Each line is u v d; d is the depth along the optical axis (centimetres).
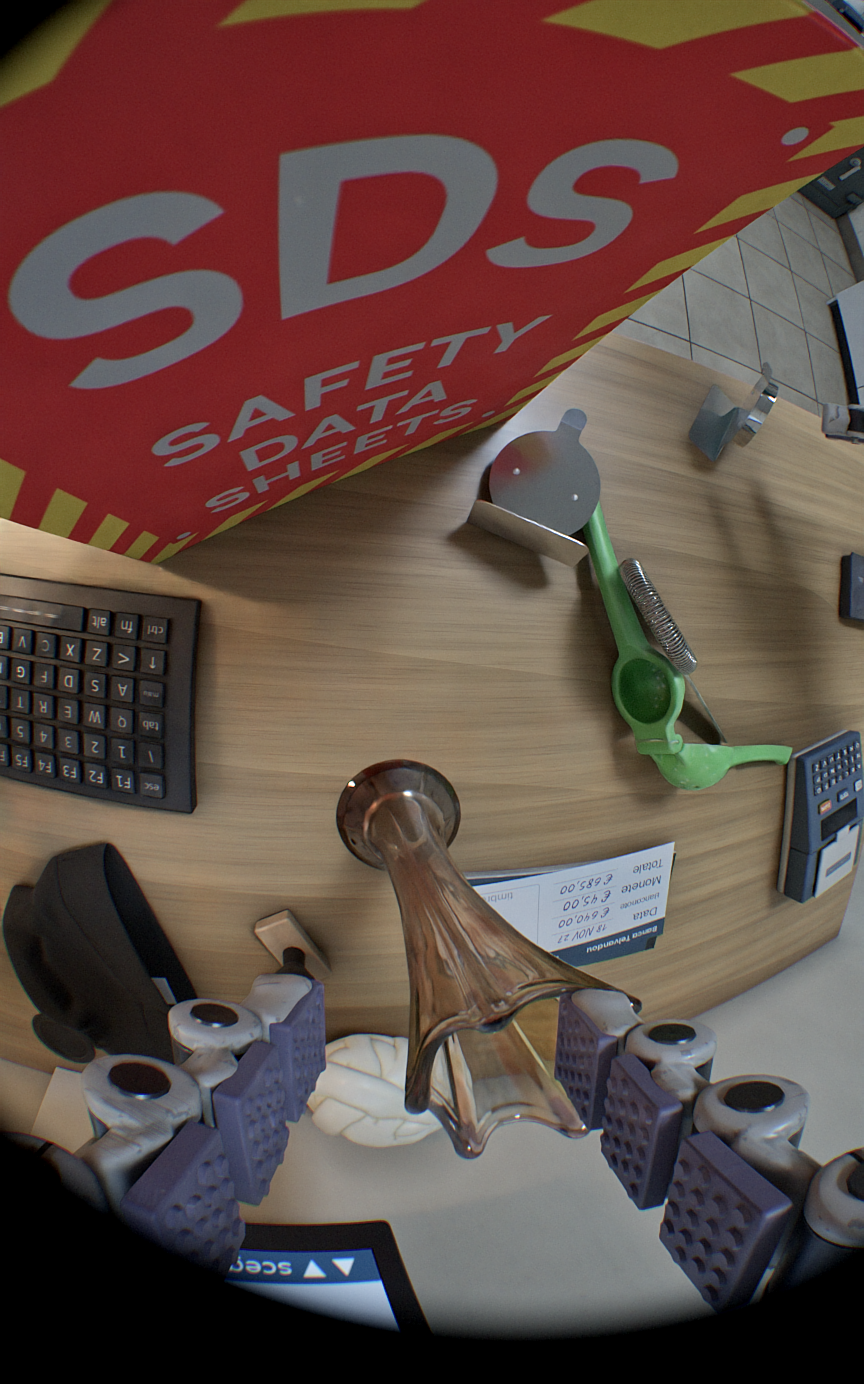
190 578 26.3
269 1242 6.5
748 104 6.4
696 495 40.6
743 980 43.6
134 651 23.5
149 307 6.8
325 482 28.5
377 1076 22.4
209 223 5.7
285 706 28.3
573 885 34.2
